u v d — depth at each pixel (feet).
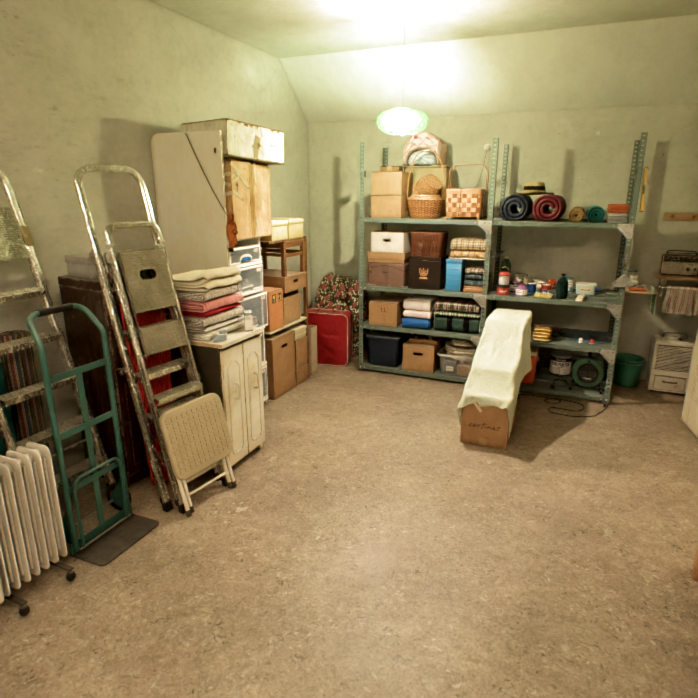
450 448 11.288
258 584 7.339
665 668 6.061
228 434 9.598
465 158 15.846
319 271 18.692
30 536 6.903
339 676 5.945
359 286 15.557
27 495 6.892
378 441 11.594
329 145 17.386
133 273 8.562
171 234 11.771
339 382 15.211
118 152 10.642
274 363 13.652
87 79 9.820
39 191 9.200
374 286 15.390
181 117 12.149
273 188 16.026
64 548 7.390
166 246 11.910
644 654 6.245
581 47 12.914
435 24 12.377
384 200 14.698
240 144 11.104
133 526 8.571
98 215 10.369
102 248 10.541
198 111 12.645
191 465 8.838
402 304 15.812
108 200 10.547
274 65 15.359
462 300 15.155
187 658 6.168
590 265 15.258
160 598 7.079
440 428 12.249
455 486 9.820
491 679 5.916
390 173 14.448
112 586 7.292
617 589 7.272
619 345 15.495
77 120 9.723
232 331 10.312
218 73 13.155
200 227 11.422
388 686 5.827
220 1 10.947
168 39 11.530
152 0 10.905
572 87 13.892
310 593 7.178
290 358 14.404
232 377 9.873
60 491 9.606
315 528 8.572
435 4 11.072
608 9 11.331
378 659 6.164
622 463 10.685
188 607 6.927
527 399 14.003
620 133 14.163
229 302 10.053
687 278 13.671
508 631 6.566
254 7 11.292
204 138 10.831
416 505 9.216
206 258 11.567
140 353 8.574
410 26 12.531
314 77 15.801
